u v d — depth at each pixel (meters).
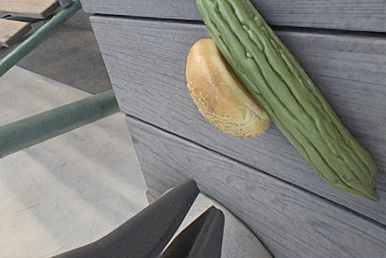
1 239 0.747
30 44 0.649
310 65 0.233
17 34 0.654
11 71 1.679
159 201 0.057
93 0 0.389
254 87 0.225
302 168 0.279
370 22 0.195
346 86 0.222
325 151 0.215
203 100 0.224
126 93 0.434
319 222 0.293
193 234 0.062
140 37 0.357
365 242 0.270
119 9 0.360
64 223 0.737
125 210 0.724
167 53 0.336
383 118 0.215
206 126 0.345
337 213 0.275
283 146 0.283
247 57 0.221
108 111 0.604
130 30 0.364
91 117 0.581
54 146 1.002
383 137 0.221
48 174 0.895
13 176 0.927
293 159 0.282
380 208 0.247
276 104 0.220
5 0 0.874
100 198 0.772
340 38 0.211
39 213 0.782
